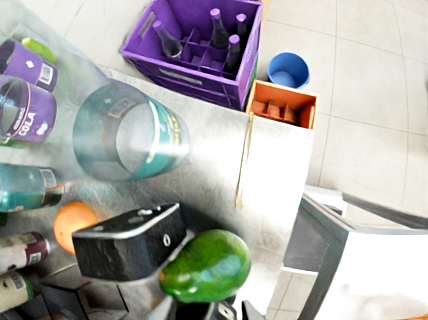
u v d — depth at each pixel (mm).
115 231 102
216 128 247
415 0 1504
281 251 171
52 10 341
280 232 183
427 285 112
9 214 158
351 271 156
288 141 235
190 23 825
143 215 151
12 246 93
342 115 1062
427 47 1252
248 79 806
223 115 255
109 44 562
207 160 228
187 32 905
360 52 1253
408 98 1074
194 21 801
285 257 559
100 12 494
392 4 1471
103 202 197
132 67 707
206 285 97
